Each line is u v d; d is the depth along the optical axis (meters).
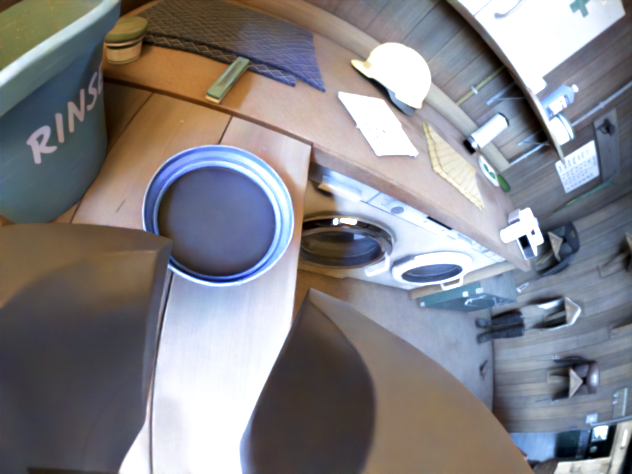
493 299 1.447
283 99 0.426
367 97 0.564
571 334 1.292
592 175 0.960
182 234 0.248
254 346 0.247
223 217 0.278
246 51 0.418
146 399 0.058
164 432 0.161
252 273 0.268
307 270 1.310
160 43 0.324
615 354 0.766
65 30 0.053
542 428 1.122
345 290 1.415
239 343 0.240
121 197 0.226
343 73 0.605
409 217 0.731
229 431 0.194
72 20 0.096
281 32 0.534
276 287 0.286
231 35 0.424
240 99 0.373
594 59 0.359
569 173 1.037
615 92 0.401
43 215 0.149
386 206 0.688
